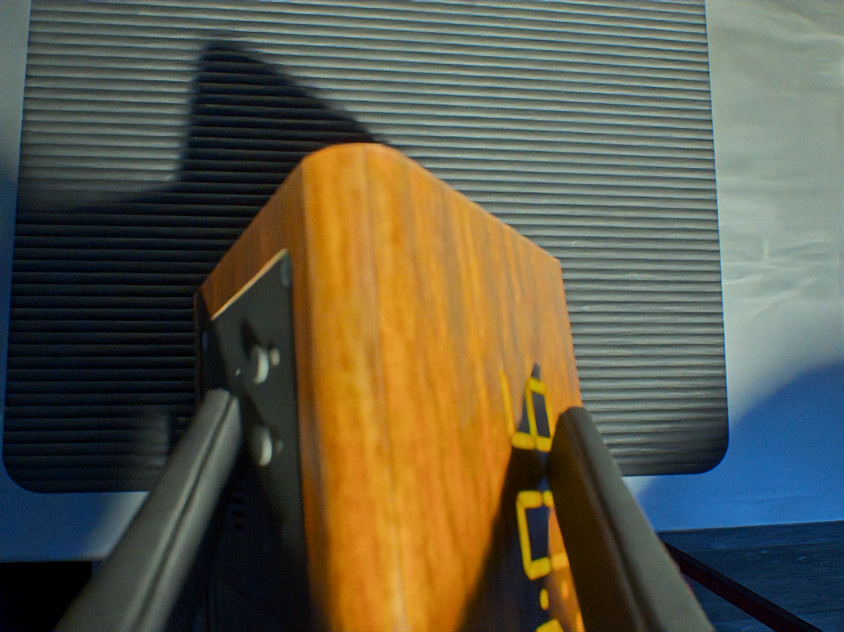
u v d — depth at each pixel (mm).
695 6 249
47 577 949
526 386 100
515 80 235
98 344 206
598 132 238
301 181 75
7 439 200
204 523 77
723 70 252
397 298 70
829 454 242
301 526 73
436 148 229
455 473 72
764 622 796
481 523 76
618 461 226
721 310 238
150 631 60
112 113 214
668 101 243
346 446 65
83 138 212
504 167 231
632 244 235
